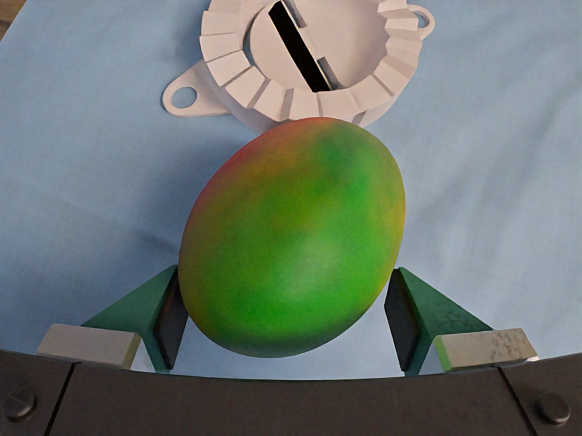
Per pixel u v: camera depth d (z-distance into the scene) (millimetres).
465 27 180
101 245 150
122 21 170
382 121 166
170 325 93
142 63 166
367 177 83
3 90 161
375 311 151
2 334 139
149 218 153
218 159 159
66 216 151
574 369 54
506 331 76
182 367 143
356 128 104
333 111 142
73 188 154
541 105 174
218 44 146
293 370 145
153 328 86
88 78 164
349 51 162
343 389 55
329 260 69
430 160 164
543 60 181
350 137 94
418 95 170
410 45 150
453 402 51
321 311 72
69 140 158
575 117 175
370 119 159
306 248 67
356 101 145
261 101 140
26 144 156
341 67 160
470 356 70
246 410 51
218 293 71
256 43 161
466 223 160
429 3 182
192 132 161
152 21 171
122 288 147
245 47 170
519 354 69
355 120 160
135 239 151
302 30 163
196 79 162
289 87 157
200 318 78
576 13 191
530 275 157
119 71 165
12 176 153
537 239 160
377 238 80
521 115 172
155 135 160
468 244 158
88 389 51
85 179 155
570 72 181
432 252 157
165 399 52
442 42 177
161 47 168
